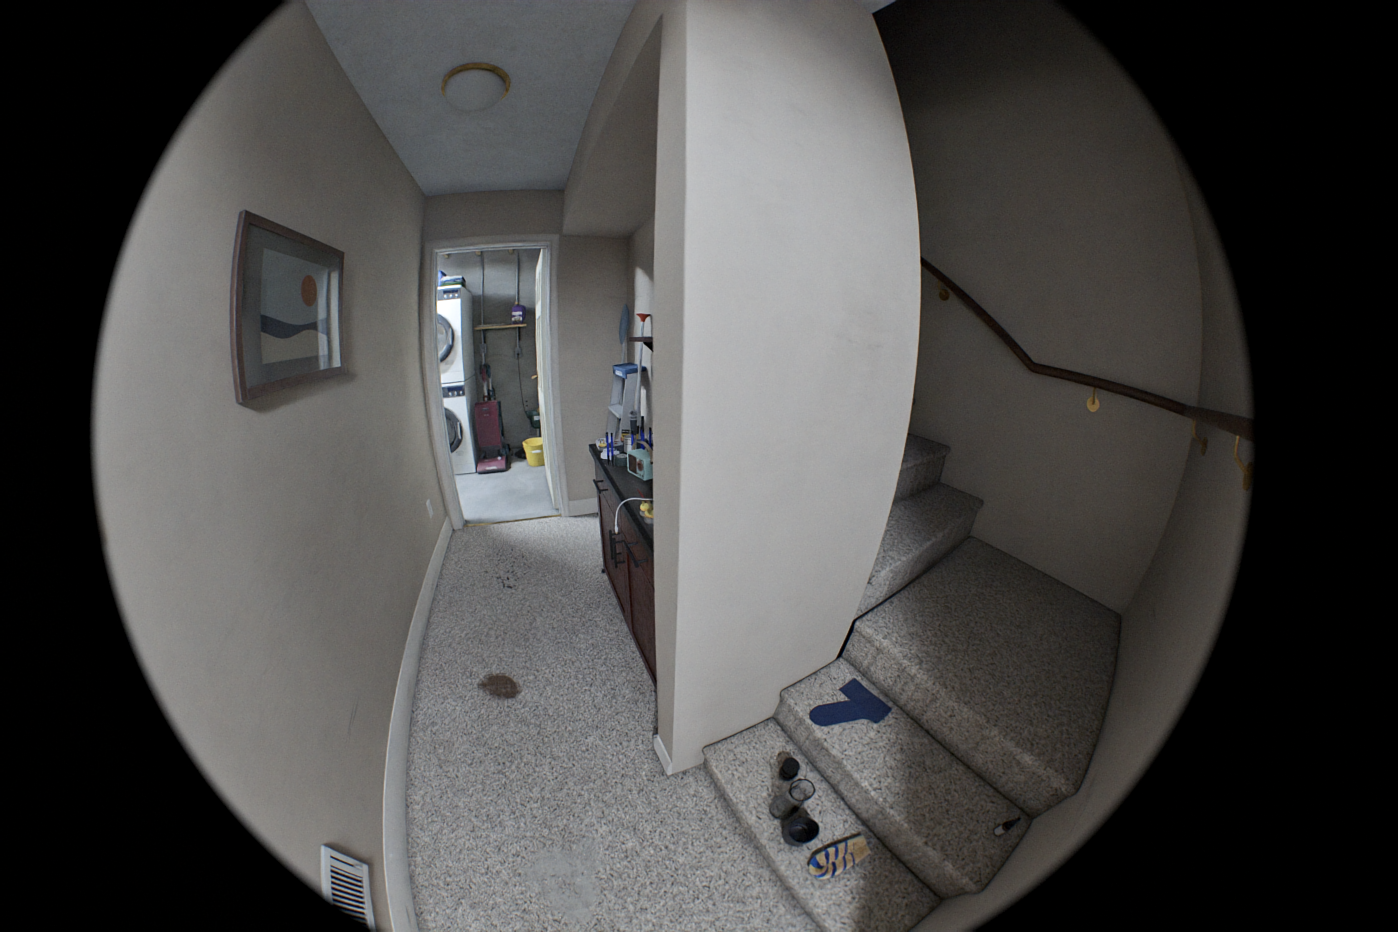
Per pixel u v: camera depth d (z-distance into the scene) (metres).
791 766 0.654
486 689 1.076
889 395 0.652
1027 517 0.960
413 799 0.487
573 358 2.353
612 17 0.530
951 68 0.680
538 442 3.777
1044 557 0.854
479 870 0.326
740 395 0.501
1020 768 0.259
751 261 0.452
